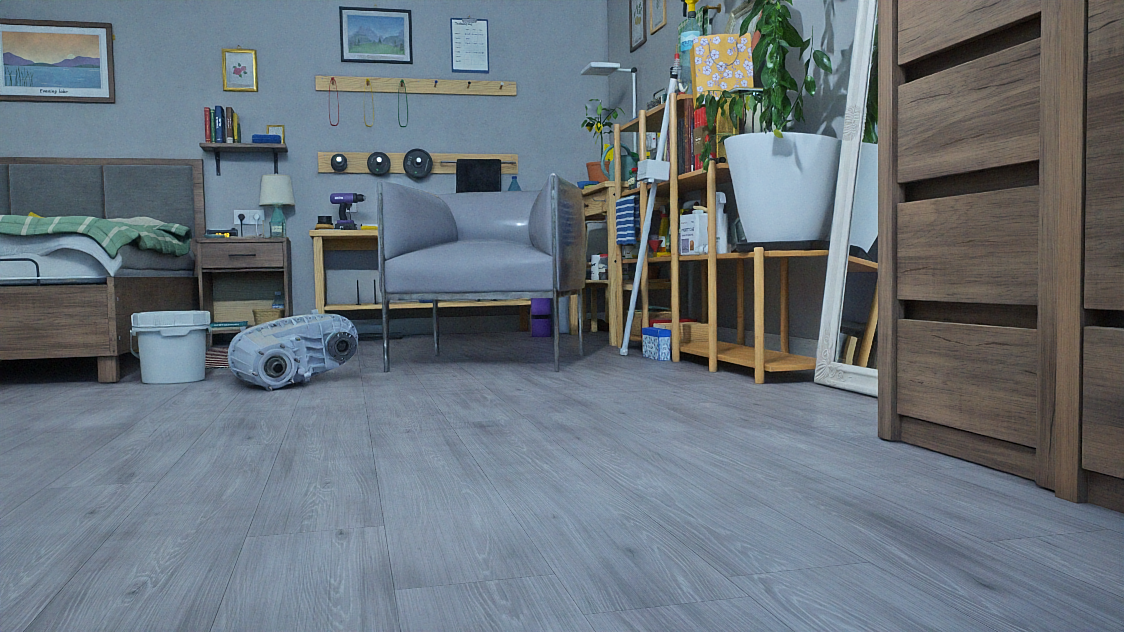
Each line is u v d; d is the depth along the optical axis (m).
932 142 1.720
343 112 5.348
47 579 1.112
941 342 1.713
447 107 5.489
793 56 3.382
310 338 3.123
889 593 1.010
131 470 1.738
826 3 3.142
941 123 1.693
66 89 4.987
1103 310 1.361
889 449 1.799
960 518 1.302
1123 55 1.265
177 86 5.128
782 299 3.259
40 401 2.763
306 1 5.267
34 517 1.406
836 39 3.086
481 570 1.115
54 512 1.434
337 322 3.175
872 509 1.359
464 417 2.300
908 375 1.818
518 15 5.561
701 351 3.362
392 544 1.229
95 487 1.601
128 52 5.060
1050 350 1.432
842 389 2.688
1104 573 1.061
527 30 5.579
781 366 2.826
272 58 5.240
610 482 1.564
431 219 3.575
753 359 3.027
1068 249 1.368
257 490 1.555
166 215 5.078
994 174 1.622
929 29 1.718
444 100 5.483
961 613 0.948
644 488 1.517
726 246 3.213
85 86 5.009
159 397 2.803
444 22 5.459
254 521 1.358
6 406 2.666
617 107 5.078
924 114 1.741
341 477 1.643
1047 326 1.437
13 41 4.914
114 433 2.161
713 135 3.060
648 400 2.538
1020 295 1.509
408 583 1.073
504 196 3.882
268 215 5.280
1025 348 1.501
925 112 1.738
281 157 5.280
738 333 3.633
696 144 3.379
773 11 2.934
